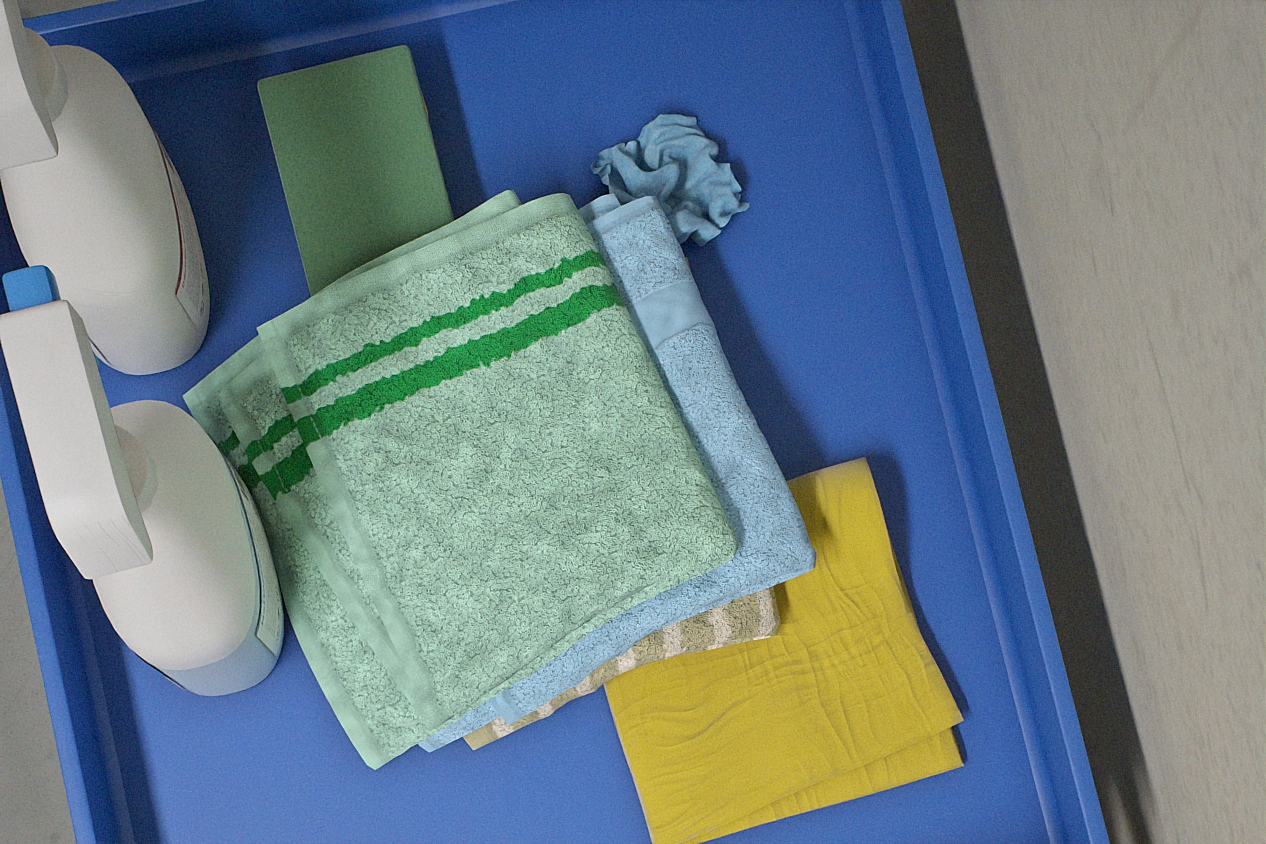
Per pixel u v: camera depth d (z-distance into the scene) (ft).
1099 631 3.539
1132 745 3.497
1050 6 3.062
